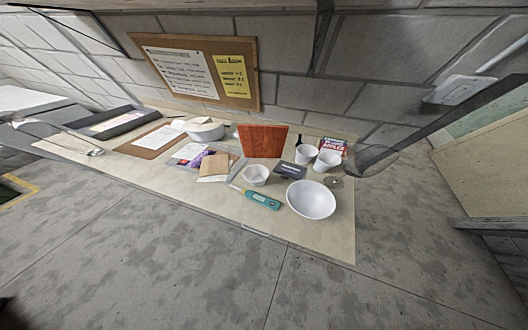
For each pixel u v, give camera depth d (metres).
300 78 0.429
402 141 0.513
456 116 0.382
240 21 0.350
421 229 1.070
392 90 0.379
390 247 0.975
